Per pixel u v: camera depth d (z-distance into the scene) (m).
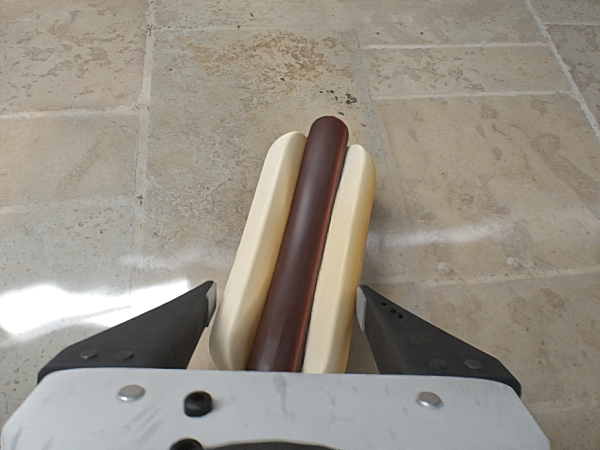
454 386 0.102
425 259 0.249
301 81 0.305
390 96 0.305
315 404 0.093
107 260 0.234
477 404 0.095
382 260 0.247
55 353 0.210
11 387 0.202
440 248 0.253
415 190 0.271
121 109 0.282
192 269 0.236
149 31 0.317
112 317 0.221
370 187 0.221
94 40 0.309
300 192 0.218
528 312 0.239
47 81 0.288
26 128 0.270
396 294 0.238
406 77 0.315
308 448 0.058
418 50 0.330
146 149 0.269
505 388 0.105
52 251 0.234
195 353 0.216
